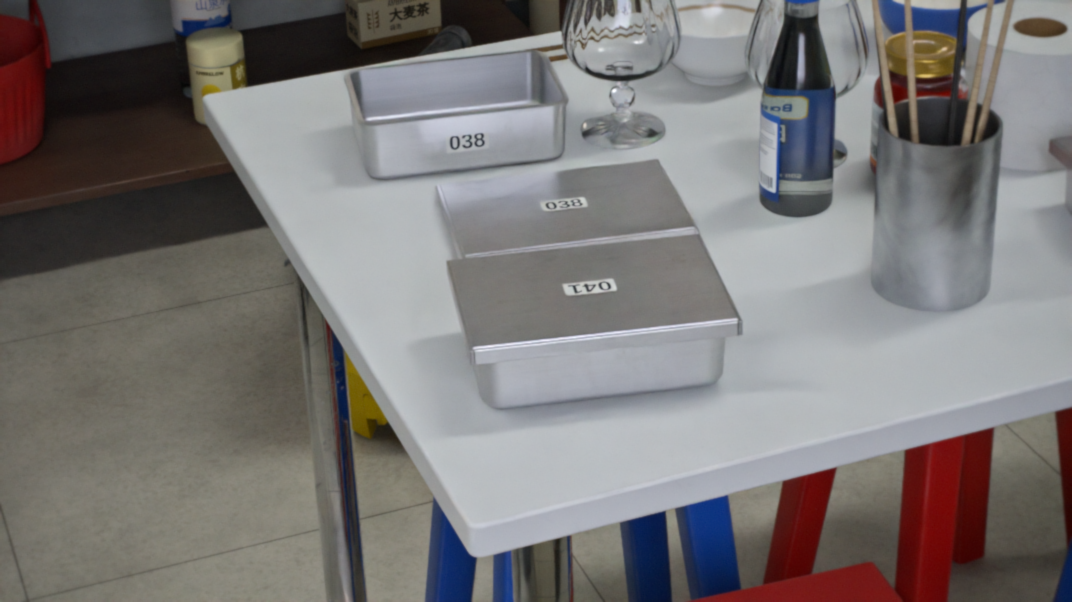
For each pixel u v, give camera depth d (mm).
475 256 1556
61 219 3273
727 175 1682
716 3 1880
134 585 2457
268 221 1679
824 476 2244
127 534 2545
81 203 3318
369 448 2689
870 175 1674
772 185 1607
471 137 1686
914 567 2074
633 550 2202
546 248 1564
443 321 1497
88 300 3048
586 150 1730
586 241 1571
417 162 1689
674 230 1581
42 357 2913
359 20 3381
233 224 3239
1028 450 2636
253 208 3284
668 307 1392
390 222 1631
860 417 1372
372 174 1691
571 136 1754
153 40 3523
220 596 2433
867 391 1399
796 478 2249
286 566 2479
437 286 1541
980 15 1695
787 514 2277
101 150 3107
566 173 1668
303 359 1926
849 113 1775
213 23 3189
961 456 2042
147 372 2869
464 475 1329
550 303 1401
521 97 1797
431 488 1352
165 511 2584
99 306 3031
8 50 3181
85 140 3139
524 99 1798
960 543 2417
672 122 1772
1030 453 2630
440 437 1368
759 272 1543
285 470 2653
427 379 1430
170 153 3090
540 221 1598
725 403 1392
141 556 2505
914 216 1456
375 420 2708
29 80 3042
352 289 1542
